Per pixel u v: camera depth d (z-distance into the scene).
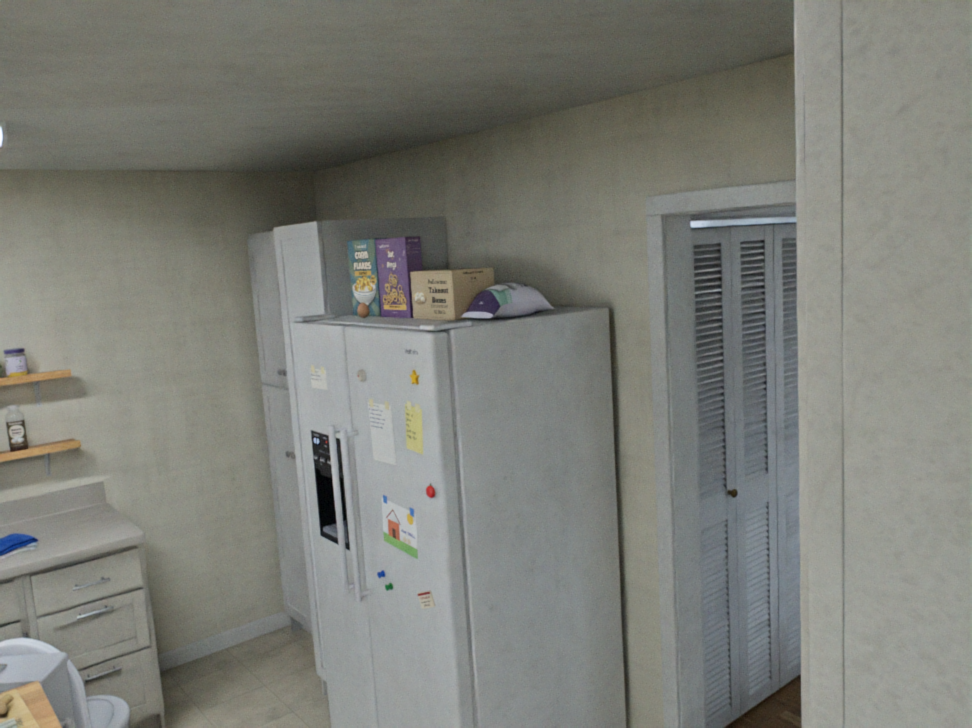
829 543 0.407
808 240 0.395
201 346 4.031
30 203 3.521
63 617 3.152
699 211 2.451
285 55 1.842
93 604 3.218
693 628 2.792
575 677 2.749
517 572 2.548
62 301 3.626
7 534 3.397
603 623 2.820
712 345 3.023
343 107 2.526
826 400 0.398
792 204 2.213
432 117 2.819
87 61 1.786
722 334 3.057
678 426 2.665
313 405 2.931
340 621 2.996
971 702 0.363
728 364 3.089
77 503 3.702
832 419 0.397
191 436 4.030
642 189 2.611
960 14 0.330
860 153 0.369
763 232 3.178
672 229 2.578
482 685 2.487
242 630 4.255
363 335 2.579
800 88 0.414
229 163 3.741
